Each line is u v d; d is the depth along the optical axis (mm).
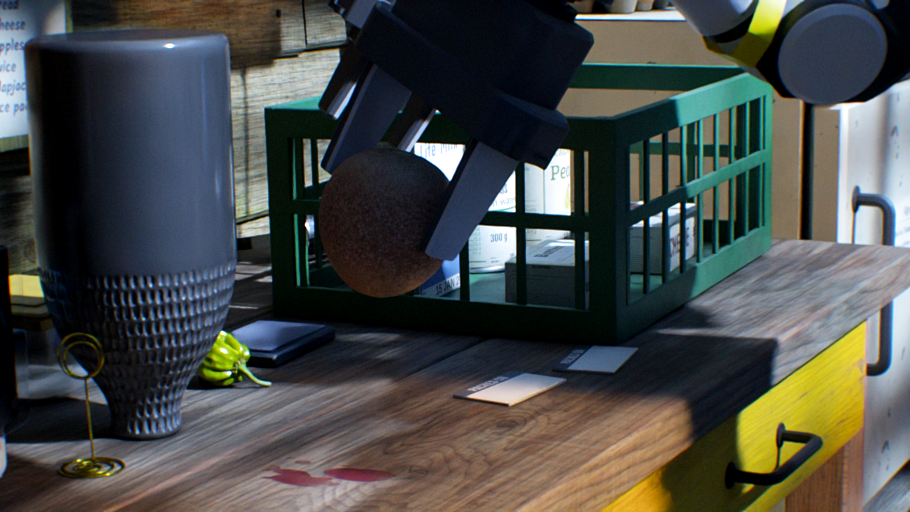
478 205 871
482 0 846
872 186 1978
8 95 1522
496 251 1628
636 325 1414
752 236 1670
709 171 1951
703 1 1288
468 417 1194
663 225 1462
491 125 834
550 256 1487
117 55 1067
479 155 850
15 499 1042
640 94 1972
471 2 850
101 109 1074
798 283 1599
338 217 879
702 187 1533
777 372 1395
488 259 1627
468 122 839
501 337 1418
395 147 1268
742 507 1425
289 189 1480
